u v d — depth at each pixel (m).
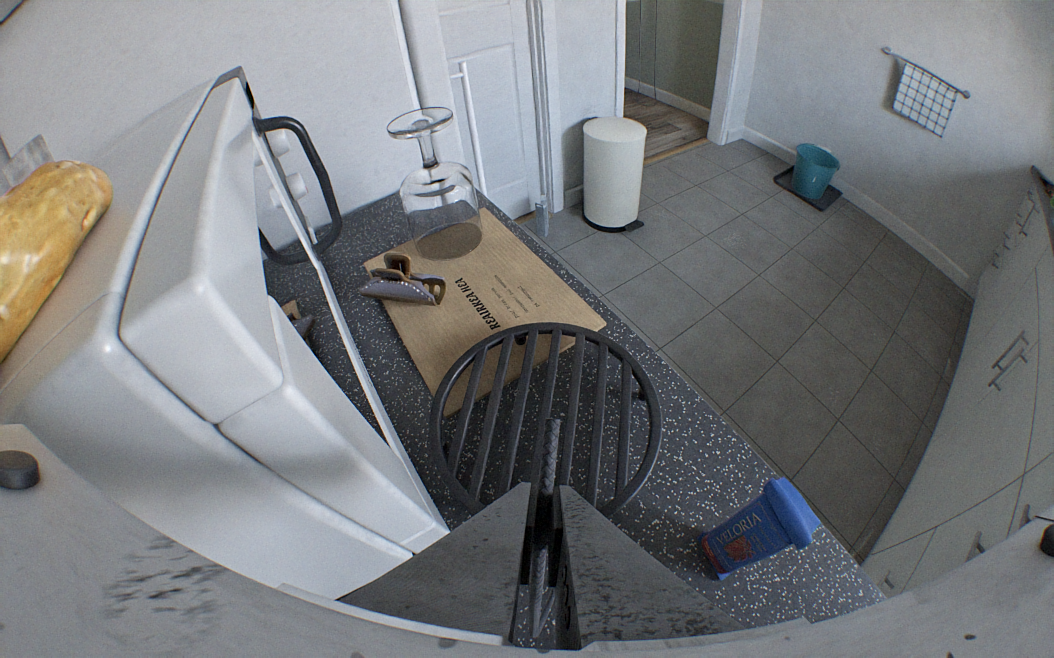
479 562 0.059
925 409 1.091
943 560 0.391
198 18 0.281
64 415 0.056
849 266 1.635
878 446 1.055
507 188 1.862
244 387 0.091
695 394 0.325
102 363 0.060
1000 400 0.537
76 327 0.061
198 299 0.071
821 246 1.741
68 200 0.077
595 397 0.312
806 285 1.579
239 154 0.166
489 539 0.070
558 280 0.420
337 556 0.179
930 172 1.411
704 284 1.633
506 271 0.435
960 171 1.225
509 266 0.440
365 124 0.499
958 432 0.705
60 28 0.155
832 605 0.190
